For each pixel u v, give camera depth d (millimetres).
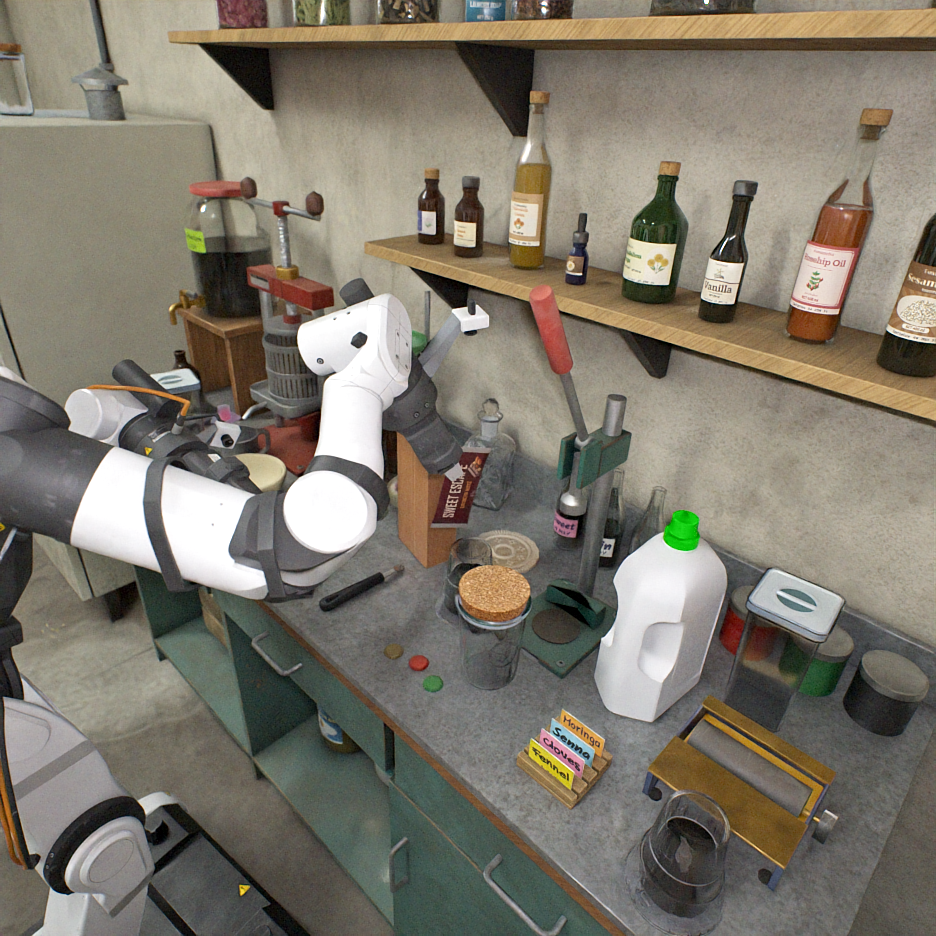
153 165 1783
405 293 1523
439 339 814
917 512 925
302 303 1351
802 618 844
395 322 737
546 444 1375
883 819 828
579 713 950
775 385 1003
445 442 852
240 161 1814
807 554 1059
